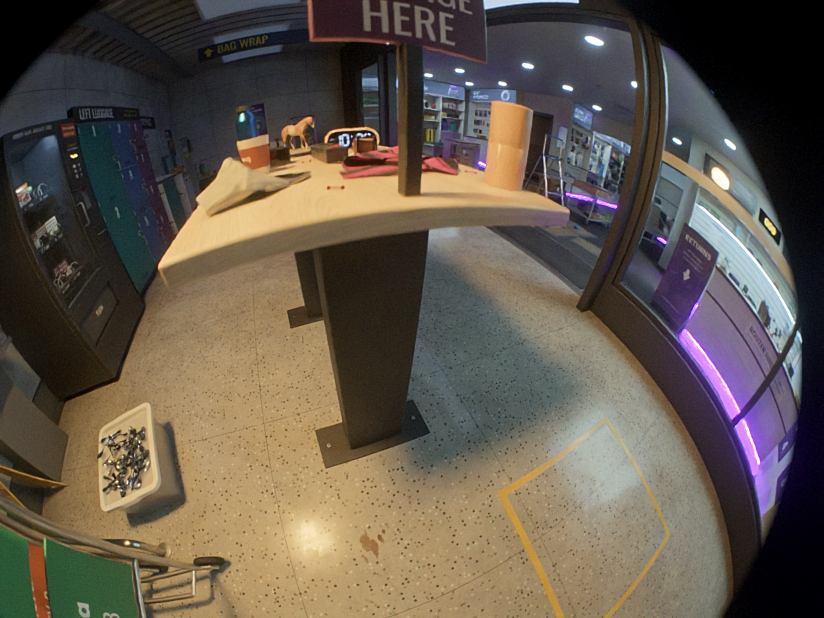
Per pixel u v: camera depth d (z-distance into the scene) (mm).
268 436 1128
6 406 550
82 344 1063
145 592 610
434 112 5787
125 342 1502
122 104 1606
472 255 2150
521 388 1225
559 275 1976
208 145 4508
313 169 492
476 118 6013
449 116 6102
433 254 2152
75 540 236
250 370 1384
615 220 1074
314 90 4321
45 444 822
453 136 6858
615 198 5317
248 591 698
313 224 257
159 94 2660
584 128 3495
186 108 3559
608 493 799
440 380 1288
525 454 999
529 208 312
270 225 250
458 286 1820
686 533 468
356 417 884
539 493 877
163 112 3073
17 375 770
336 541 838
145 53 1092
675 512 586
